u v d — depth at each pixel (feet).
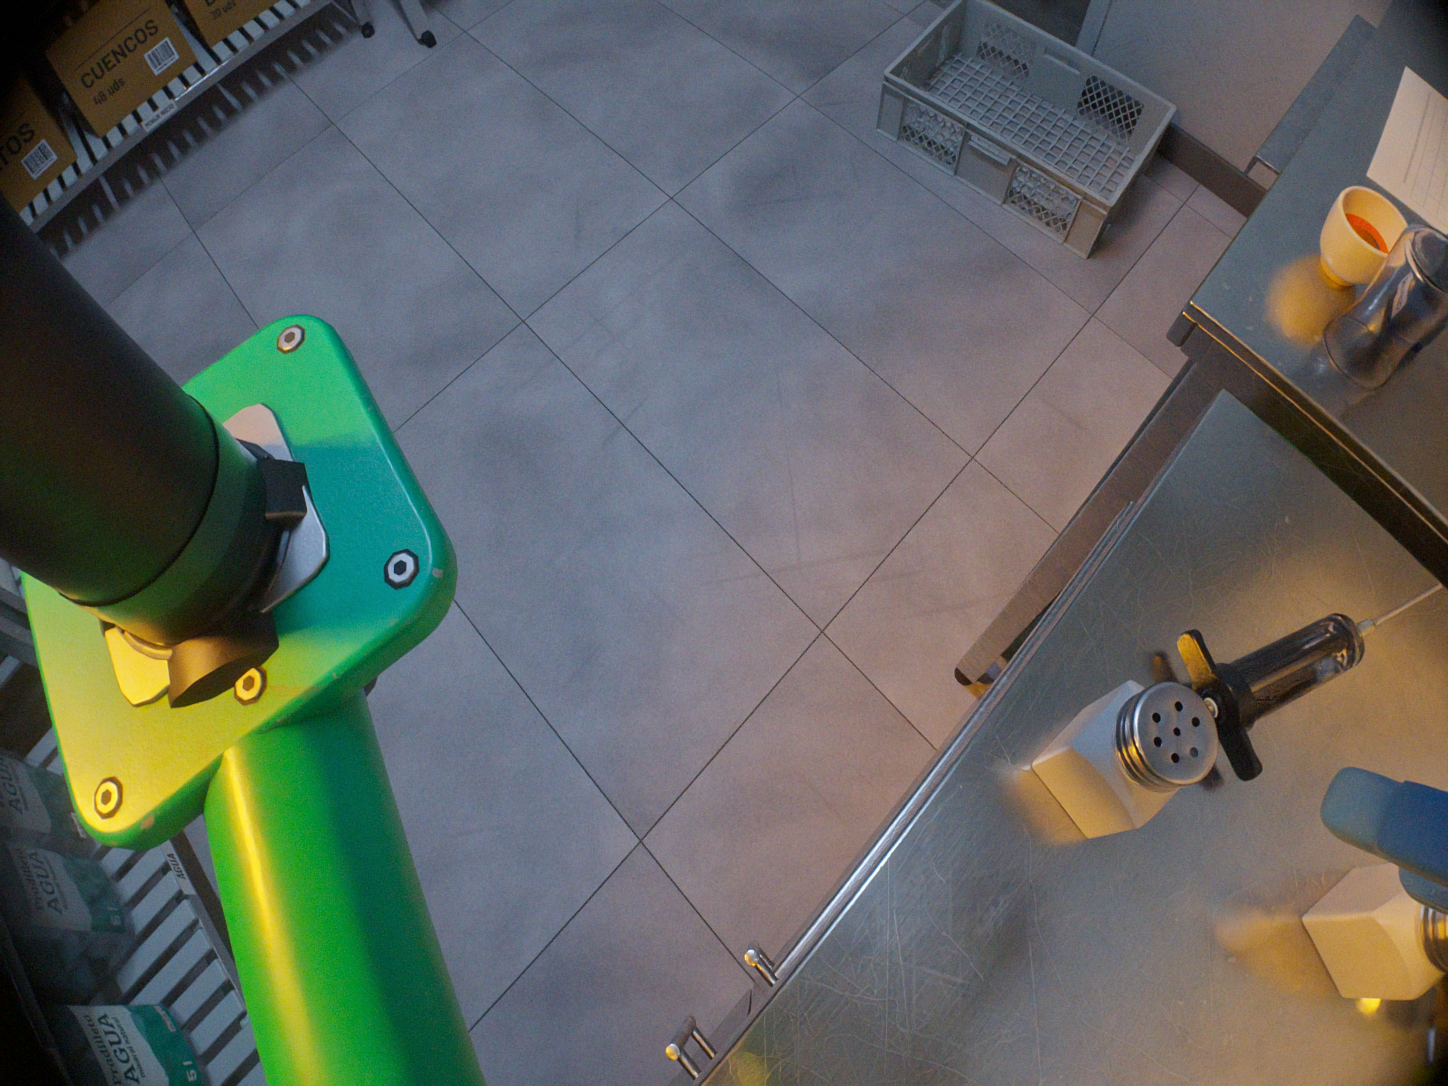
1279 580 1.376
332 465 0.353
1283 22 4.481
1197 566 1.391
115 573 0.260
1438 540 1.453
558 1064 3.537
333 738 0.323
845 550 4.544
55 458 0.217
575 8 6.625
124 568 0.261
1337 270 1.605
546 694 4.246
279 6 5.943
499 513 4.683
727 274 5.368
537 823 3.981
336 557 0.335
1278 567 1.386
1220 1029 1.091
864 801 3.996
